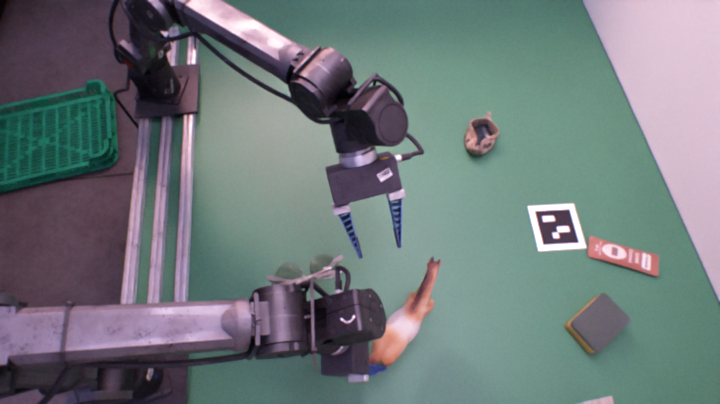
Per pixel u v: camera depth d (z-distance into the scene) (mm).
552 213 925
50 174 1796
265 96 1041
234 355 490
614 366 800
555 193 945
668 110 930
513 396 778
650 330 828
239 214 915
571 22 1154
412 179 955
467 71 1081
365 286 856
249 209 920
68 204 1777
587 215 925
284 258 877
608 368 799
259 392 775
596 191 948
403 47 1110
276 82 1059
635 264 866
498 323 830
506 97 1049
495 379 789
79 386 565
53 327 395
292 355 503
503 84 1066
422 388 781
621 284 864
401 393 777
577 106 1041
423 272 869
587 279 867
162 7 628
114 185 1815
